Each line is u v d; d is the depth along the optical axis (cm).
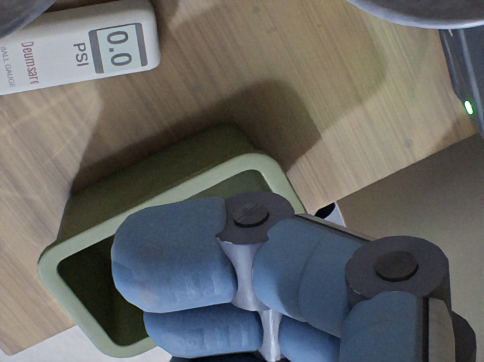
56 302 62.5
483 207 61.5
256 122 57.8
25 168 56.8
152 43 51.9
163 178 54.8
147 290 15.3
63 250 53.3
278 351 16.8
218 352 16.8
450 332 13.5
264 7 53.9
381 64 57.1
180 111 56.5
